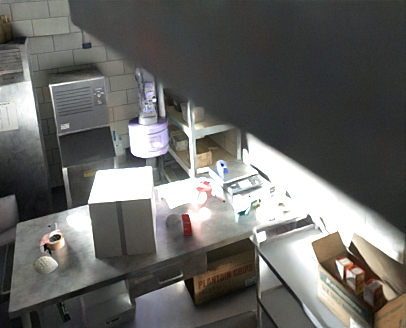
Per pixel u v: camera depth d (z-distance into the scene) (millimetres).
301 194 2409
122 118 4601
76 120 3725
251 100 176
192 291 2477
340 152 124
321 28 125
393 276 1572
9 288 2573
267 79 160
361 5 108
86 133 3745
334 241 1782
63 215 2517
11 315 1771
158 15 296
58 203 4253
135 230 2059
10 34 3623
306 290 1796
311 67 132
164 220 2379
